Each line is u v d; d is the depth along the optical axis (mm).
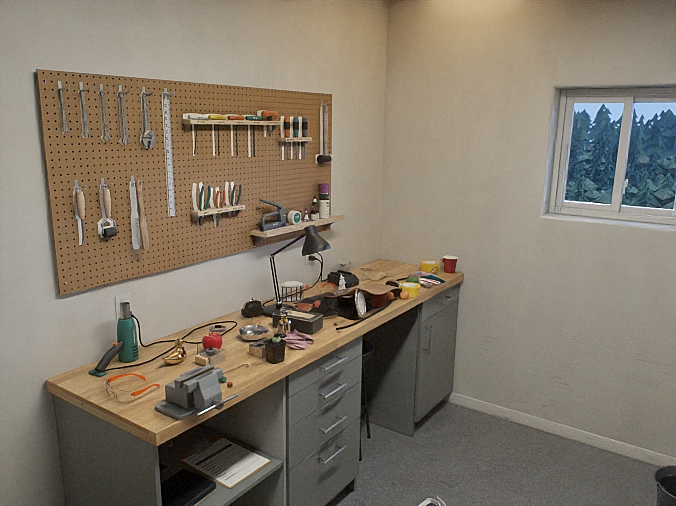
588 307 3162
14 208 1846
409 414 3316
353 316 2695
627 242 2989
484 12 3194
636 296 3012
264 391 2291
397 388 3331
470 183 3422
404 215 3719
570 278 3189
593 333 3172
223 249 2619
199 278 2552
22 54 1798
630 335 3064
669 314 2938
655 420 3069
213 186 2513
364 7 3308
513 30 3123
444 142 3470
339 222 3415
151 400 1862
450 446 3251
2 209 1816
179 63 2296
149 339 2371
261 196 2780
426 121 3512
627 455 3173
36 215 1908
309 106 2986
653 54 2772
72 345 2085
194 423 1792
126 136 2102
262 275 2904
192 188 2416
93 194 2044
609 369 3158
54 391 1978
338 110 3242
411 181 3645
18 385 1941
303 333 2473
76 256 2024
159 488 1770
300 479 2384
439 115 3456
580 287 3167
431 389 3425
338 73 3192
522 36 3102
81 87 1948
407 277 3364
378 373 3390
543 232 3228
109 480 1912
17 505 1999
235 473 2203
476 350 3600
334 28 3103
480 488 2880
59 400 2012
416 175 3617
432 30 3385
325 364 2415
